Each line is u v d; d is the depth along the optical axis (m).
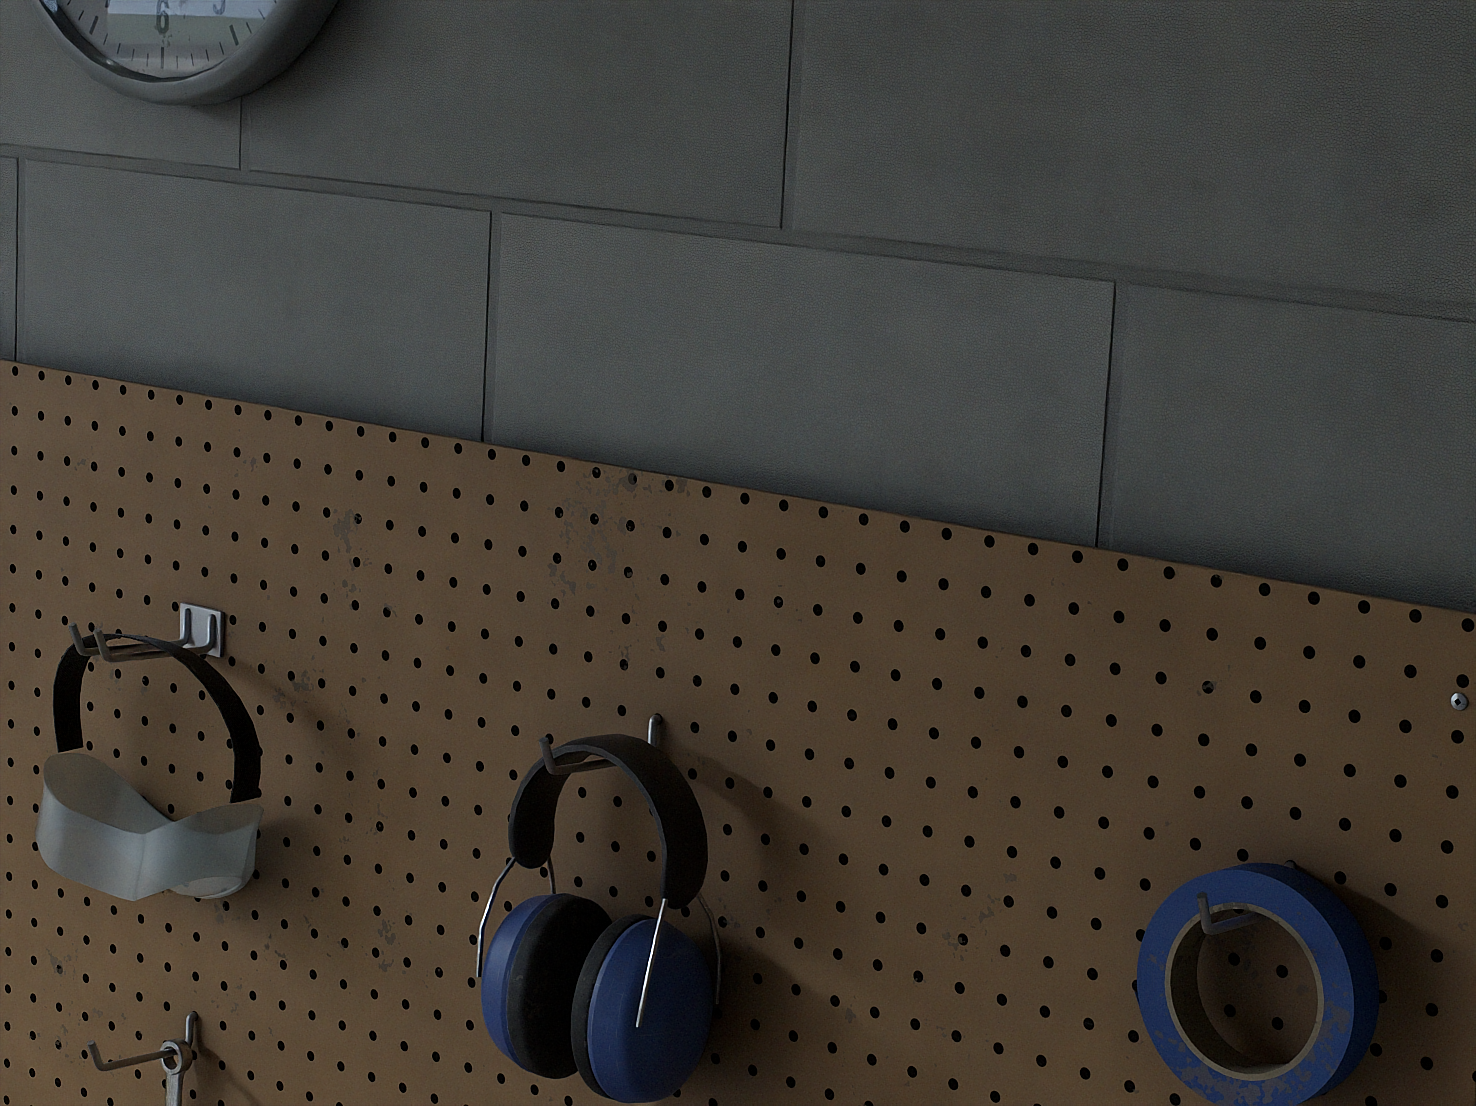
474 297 1.781
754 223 1.653
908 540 1.584
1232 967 1.495
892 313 1.605
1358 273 1.443
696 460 1.694
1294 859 1.468
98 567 1.968
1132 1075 1.536
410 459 1.792
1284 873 1.448
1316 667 1.451
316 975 1.885
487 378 1.781
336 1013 1.878
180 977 1.961
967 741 1.575
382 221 1.819
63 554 1.987
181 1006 1.963
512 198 1.755
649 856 1.713
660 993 1.639
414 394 1.818
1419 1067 1.440
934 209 1.582
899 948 1.615
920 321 1.595
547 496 1.731
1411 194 1.423
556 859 1.755
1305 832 1.463
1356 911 1.451
